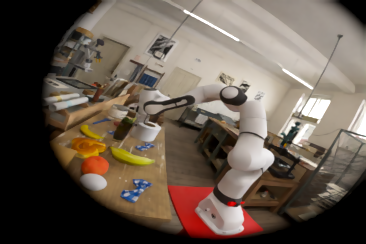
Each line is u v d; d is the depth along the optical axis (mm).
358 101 4021
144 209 376
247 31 3886
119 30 4294
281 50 4178
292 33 3088
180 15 4298
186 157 2707
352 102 4168
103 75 4538
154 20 4567
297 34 3137
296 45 3186
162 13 4481
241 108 644
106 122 897
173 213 1240
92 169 391
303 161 2348
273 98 6656
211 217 491
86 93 1258
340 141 3900
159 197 459
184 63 5155
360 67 3219
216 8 3332
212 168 2658
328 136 4277
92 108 889
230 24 3849
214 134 3095
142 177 532
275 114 6722
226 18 3625
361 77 3611
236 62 5769
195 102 726
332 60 3535
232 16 3441
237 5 2608
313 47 3354
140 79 4708
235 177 544
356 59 3015
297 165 2086
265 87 6410
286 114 6191
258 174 559
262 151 535
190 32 4989
